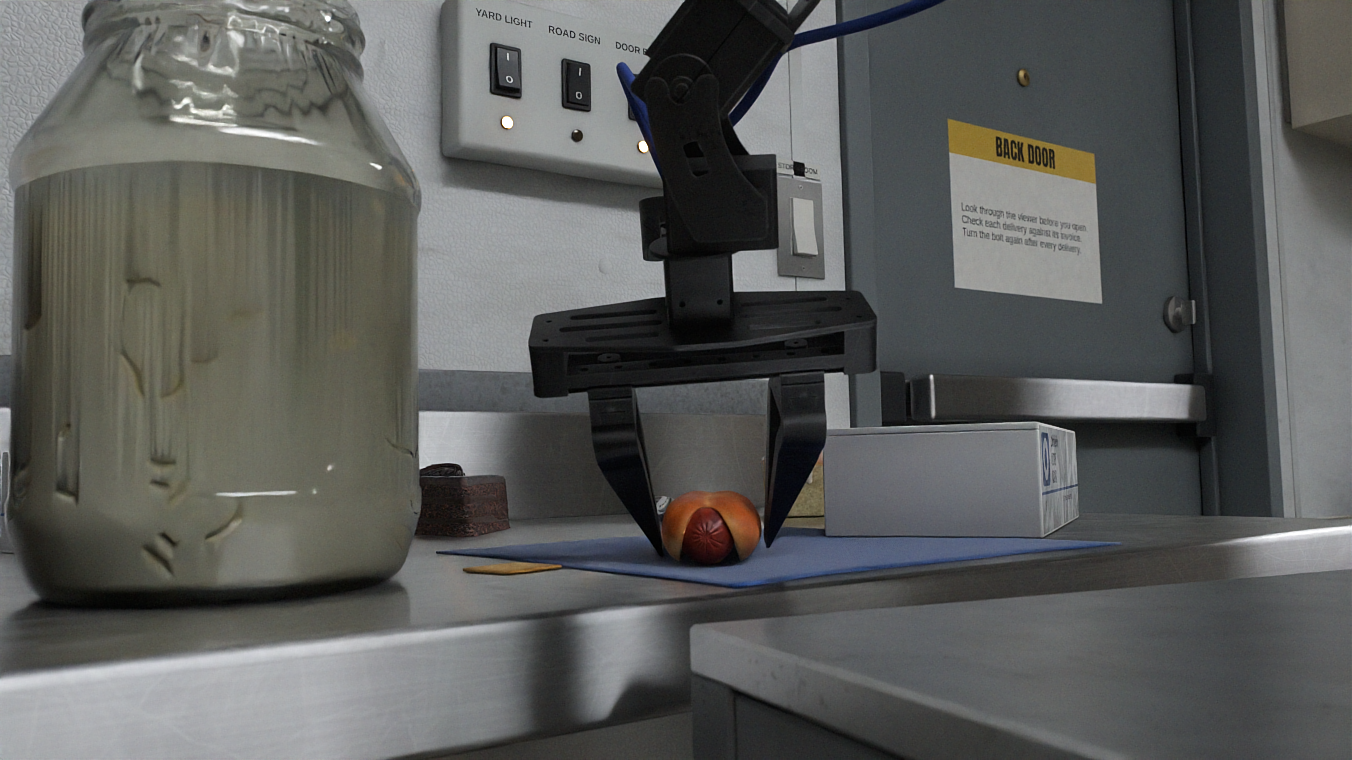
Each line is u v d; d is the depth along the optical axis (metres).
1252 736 0.204
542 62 1.054
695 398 1.179
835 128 1.338
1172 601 0.393
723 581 0.422
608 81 1.096
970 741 0.229
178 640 0.312
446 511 0.779
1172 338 1.919
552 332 0.481
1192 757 0.191
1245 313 1.890
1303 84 1.950
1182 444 1.913
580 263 1.116
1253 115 1.908
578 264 1.114
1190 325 1.956
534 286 1.083
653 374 0.474
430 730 0.325
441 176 1.035
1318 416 1.989
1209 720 0.217
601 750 1.089
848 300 0.494
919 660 0.289
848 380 1.320
